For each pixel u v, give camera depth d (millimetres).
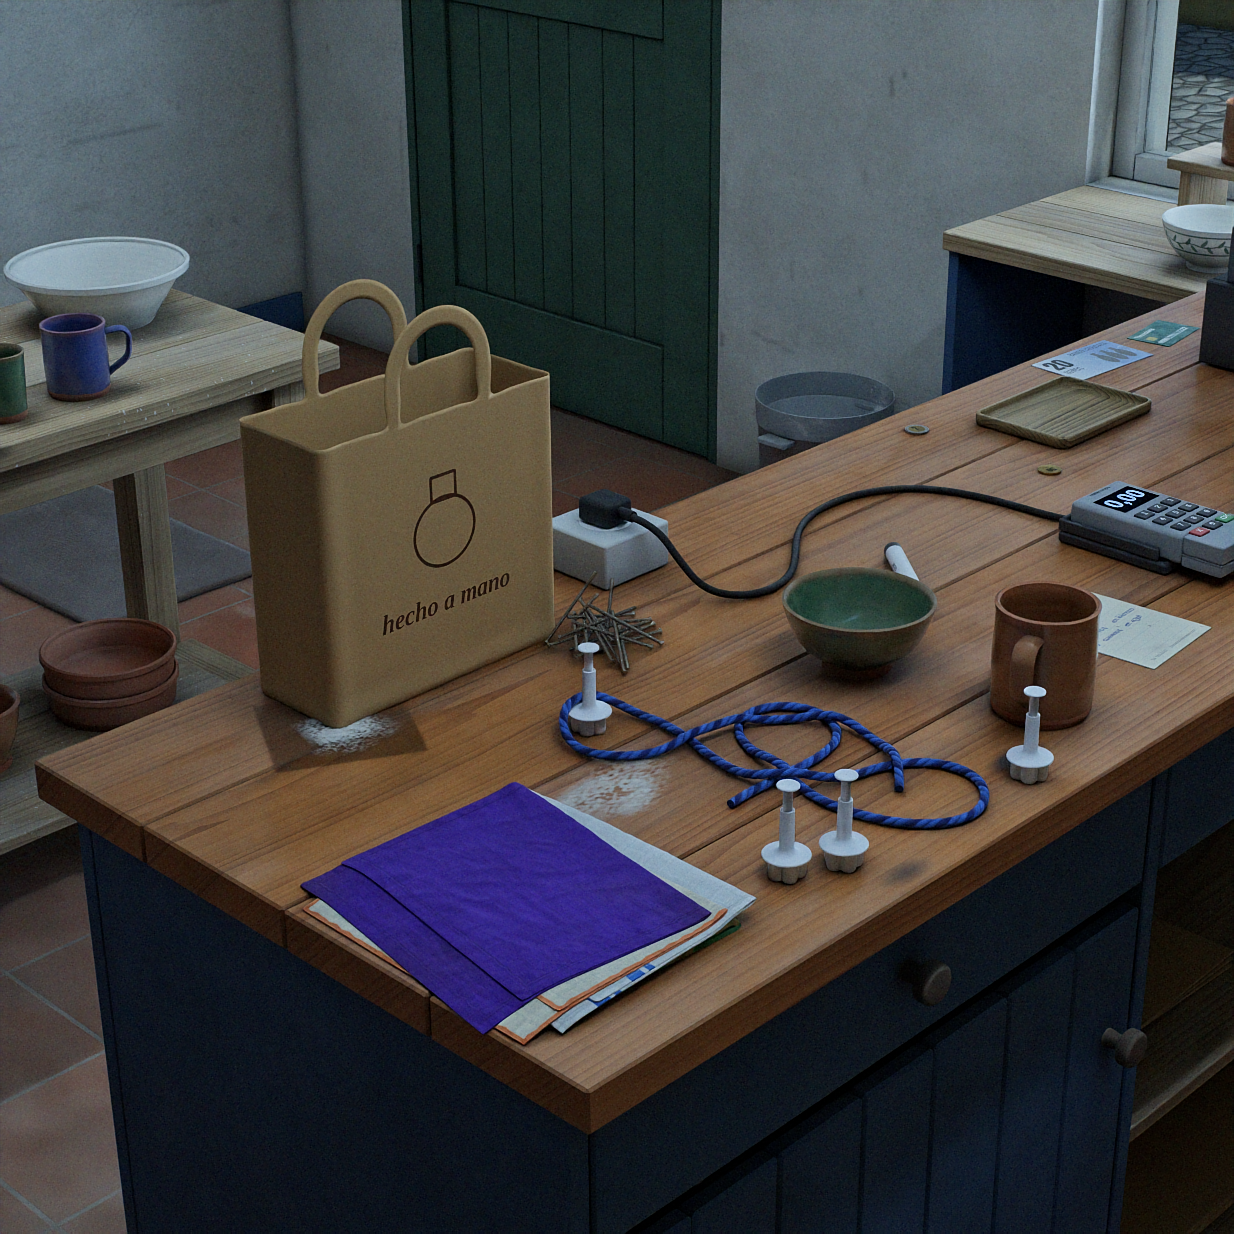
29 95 5039
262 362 3214
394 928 1614
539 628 2032
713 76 4598
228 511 4721
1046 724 1881
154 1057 1908
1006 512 2298
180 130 5343
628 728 1895
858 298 4513
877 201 4406
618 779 1815
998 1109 1947
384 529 1865
